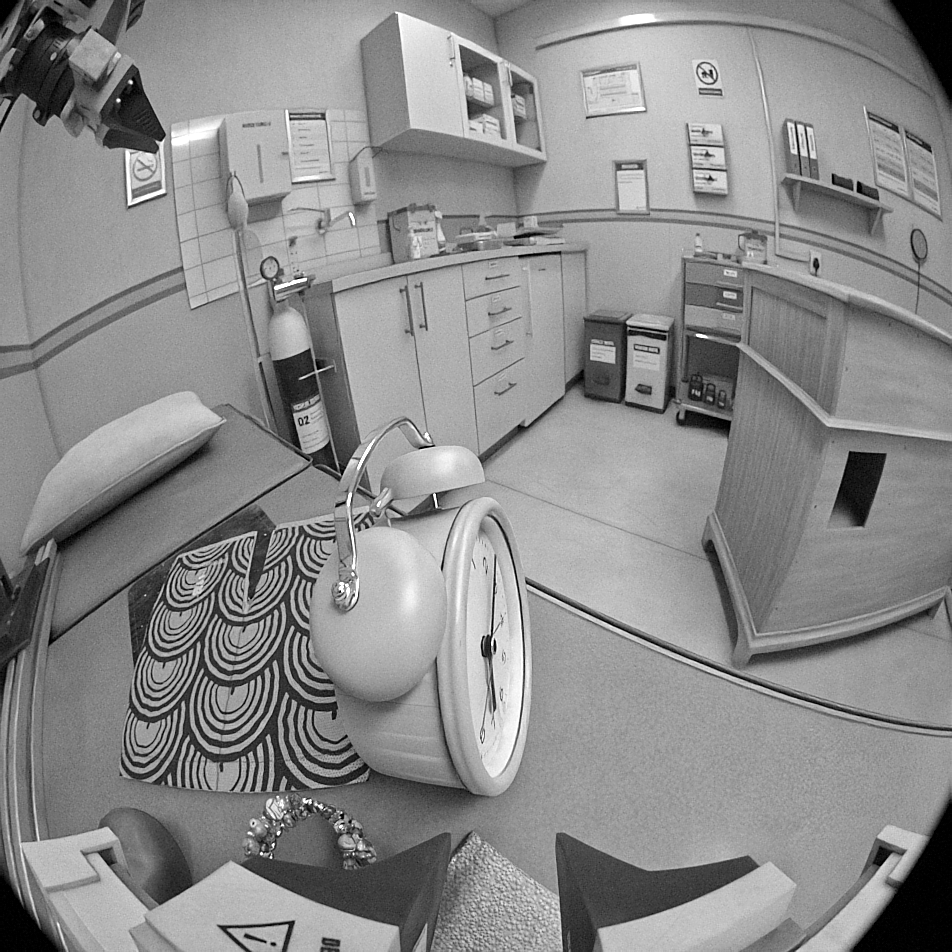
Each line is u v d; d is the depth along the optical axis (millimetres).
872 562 472
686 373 2108
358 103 1432
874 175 660
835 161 869
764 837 79
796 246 1316
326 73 1249
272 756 166
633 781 140
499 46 2026
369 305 1139
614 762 152
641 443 1849
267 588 290
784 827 76
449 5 1606
